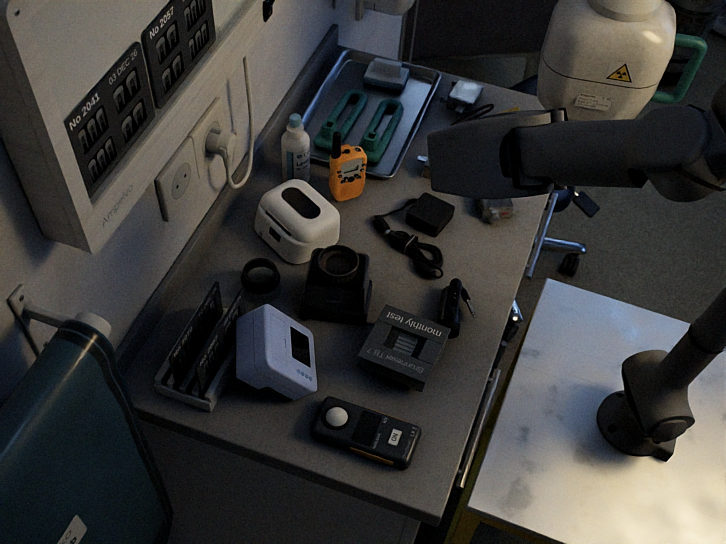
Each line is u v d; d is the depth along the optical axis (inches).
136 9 29.58
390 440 40.18
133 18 29.59
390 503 39.74
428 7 89.73
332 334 44.91
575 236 95.24
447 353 44.42
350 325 45.30
